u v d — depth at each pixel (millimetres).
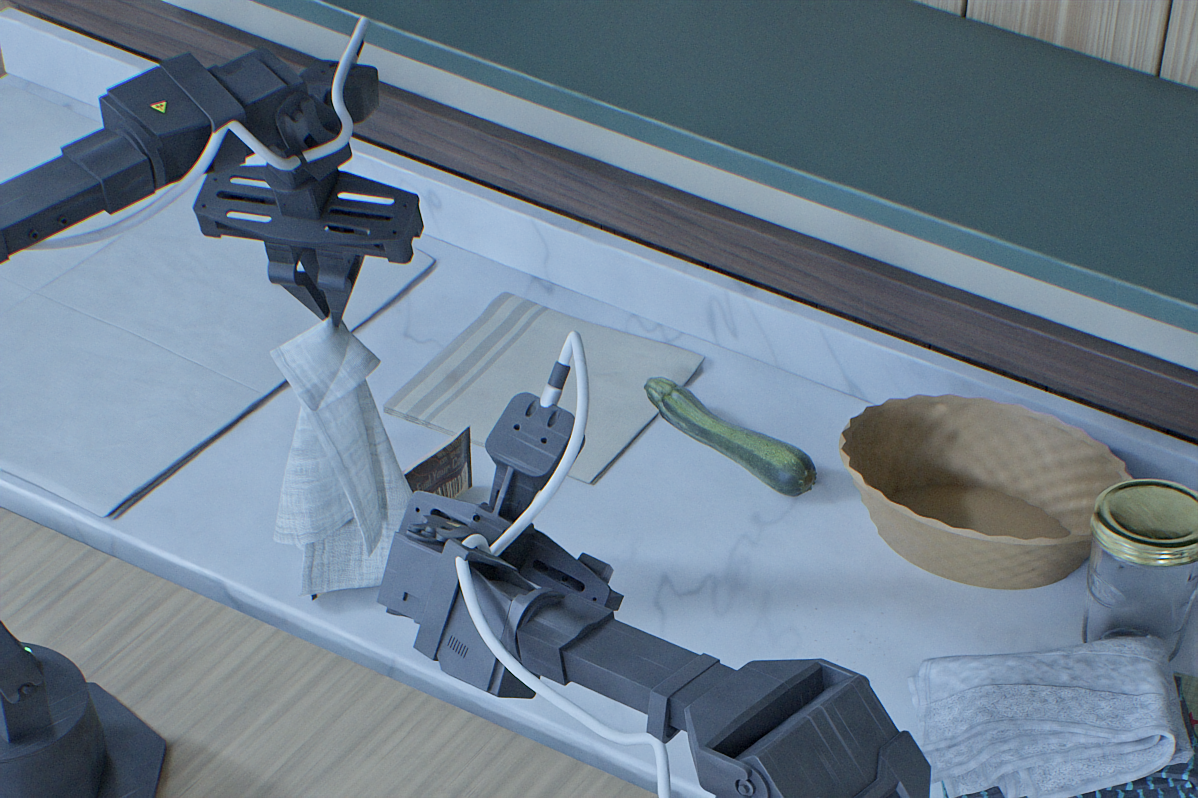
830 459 2311
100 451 2278
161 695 2084
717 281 2385
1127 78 2069
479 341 2407
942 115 2028
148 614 2150
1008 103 2041
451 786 2023
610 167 2415
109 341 2390
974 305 2281
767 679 1519
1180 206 1949
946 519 2250
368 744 2052
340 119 1864
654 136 2022
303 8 2132
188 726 2061
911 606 2179
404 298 2459
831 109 2030
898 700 2100
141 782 2005
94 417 2313
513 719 2091
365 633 2139
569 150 2432
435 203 2498
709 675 1538
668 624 2156
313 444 2069
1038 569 2171
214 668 2108
